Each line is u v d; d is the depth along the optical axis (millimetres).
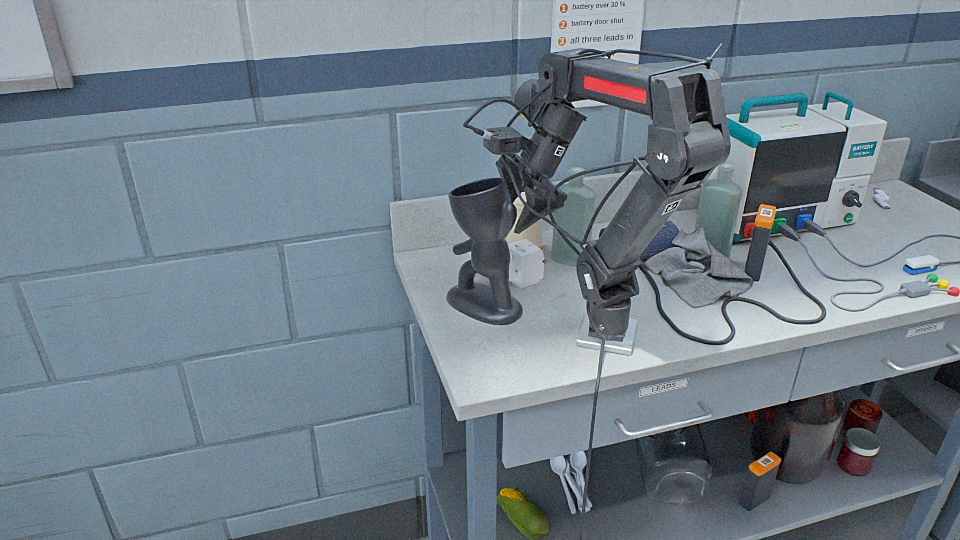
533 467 1609
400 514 1760
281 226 1293
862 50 1475
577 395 1044
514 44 1254
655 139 852
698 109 877
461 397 1001
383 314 1453
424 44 1205
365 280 1401
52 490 1429
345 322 1436
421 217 1336
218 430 1474
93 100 1098
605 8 1260
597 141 1399
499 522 1477
